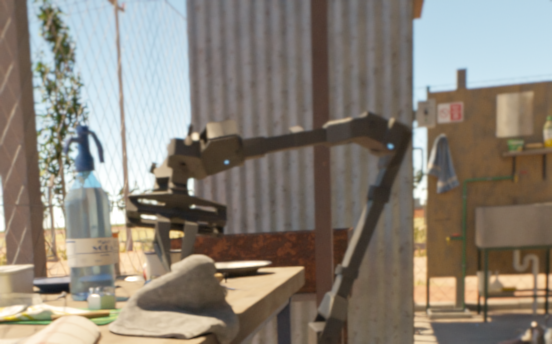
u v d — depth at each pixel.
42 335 0.788
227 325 0.983
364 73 3.503
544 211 5.771
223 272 1.834
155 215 1.070
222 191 3.766
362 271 3.635
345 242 2.843
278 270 1.979
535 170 6.198
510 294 5.952
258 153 1.129
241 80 3.664
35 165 2.173
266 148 1.131
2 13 2.069
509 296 5.954
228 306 1.033
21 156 2.118
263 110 3.650
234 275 1.850
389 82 3.472
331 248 2.686
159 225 1.045
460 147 6.329
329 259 2.694
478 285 6.429
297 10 3.538
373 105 3.506
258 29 3.605
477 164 6.313
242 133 3.700
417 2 5.757
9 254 2.175
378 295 3.631
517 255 6.129
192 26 3.684
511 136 6.209
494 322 5.960
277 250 2.923
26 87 2.122
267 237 2.915
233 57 3.649
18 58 2.077
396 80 3.468
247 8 3.595
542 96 6.102
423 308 6.767
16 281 1.402
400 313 3.626
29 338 0.870
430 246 6.515
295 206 3.680
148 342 0.908
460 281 6.598
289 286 1.733
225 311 1.023
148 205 1.085
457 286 6.611
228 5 3.625
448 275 6.511
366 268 3.635
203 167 1.136
